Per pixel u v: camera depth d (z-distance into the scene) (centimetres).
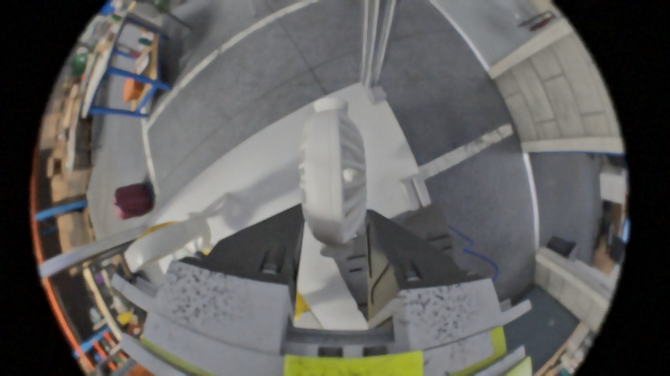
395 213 38.8
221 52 104.9
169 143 120.9
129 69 118.7
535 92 51.7
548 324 49.4
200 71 109.0
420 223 33.9
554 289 64.9
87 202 176.5
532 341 52.0
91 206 176.6
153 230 21.9
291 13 94.9
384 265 7.2
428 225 33.8
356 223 8.6
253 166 40.8
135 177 133.2
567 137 39.6
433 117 97.7
